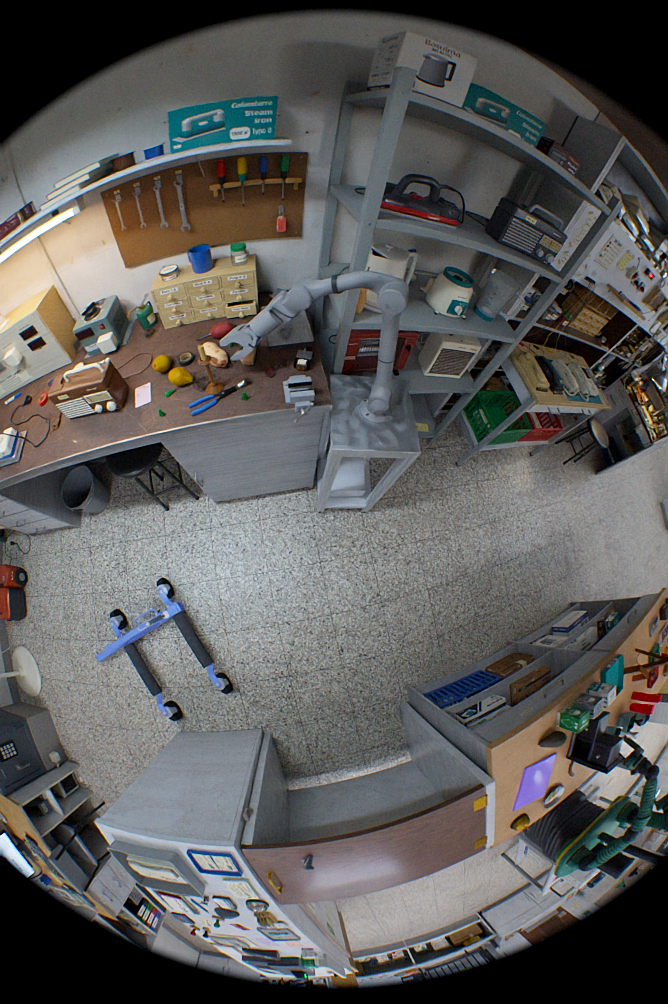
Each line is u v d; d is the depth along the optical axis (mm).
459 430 1988
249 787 713
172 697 1212
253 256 808
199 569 1470
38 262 410
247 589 1477
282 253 863
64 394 605
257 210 645
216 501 1502
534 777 532
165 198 477
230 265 777
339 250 895
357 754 1241
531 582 1699
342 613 1504
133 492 1538
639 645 742
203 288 769
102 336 757
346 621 1493
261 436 978
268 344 907
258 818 555
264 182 542
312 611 1487
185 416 788
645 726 1301
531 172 416
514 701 1001
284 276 975
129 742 1040
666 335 944
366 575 1585
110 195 360
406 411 976
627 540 1981
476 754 688
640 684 676
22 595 1126
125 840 272
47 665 1062
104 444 724
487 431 1568
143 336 874
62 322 673
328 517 1660
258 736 1140
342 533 1642
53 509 1145
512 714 743
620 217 346
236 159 428
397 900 660
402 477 1801
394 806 827
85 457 733
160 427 767
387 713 1345
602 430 1712
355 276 501
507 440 1682
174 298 780
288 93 219
